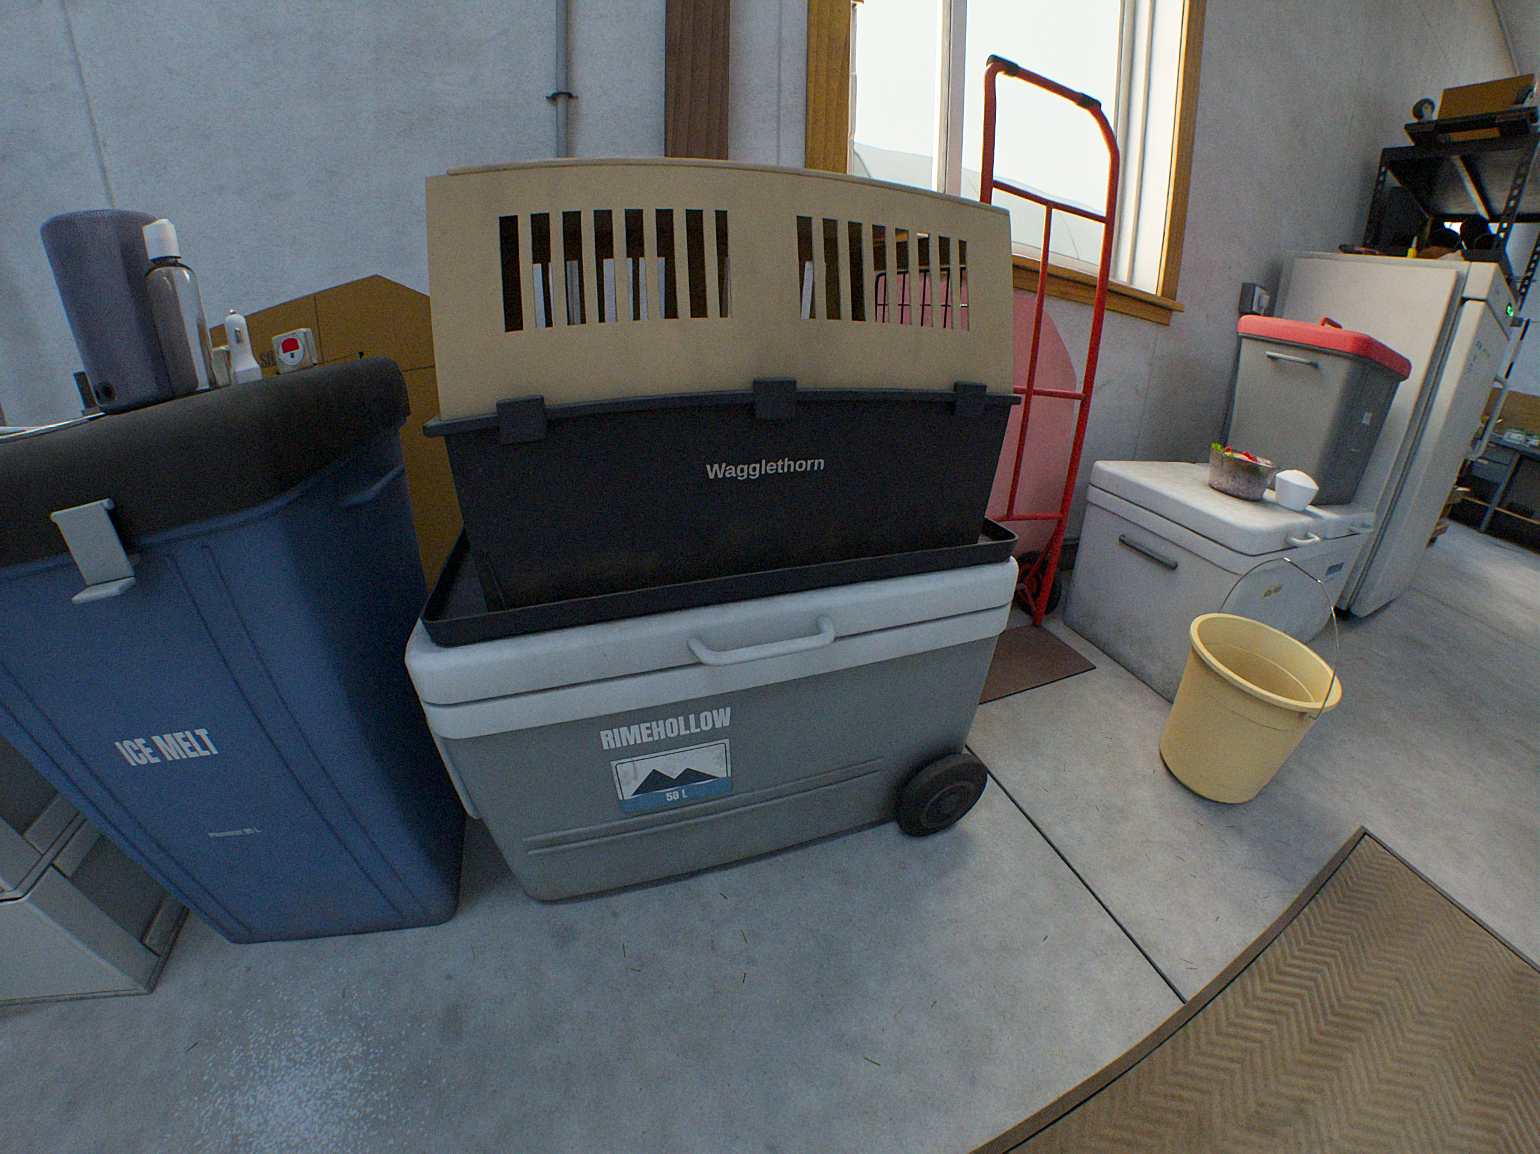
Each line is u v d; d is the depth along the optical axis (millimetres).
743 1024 529
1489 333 853
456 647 445
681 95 702
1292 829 702
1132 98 1049
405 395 604
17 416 513
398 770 529
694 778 599
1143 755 899
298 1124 345
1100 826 765
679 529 482
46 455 208
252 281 622
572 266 829
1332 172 1222
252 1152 309
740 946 619
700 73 690
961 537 607
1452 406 922
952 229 436
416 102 592
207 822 401
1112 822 770
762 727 596
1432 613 1443
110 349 224
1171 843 719
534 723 489
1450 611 1466
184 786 373
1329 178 1231
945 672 656
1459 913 485
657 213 508
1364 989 439
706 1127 424
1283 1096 365
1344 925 524
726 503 484
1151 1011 497
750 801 654
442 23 539
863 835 777
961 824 789
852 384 458
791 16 696
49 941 321
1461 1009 377
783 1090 462
